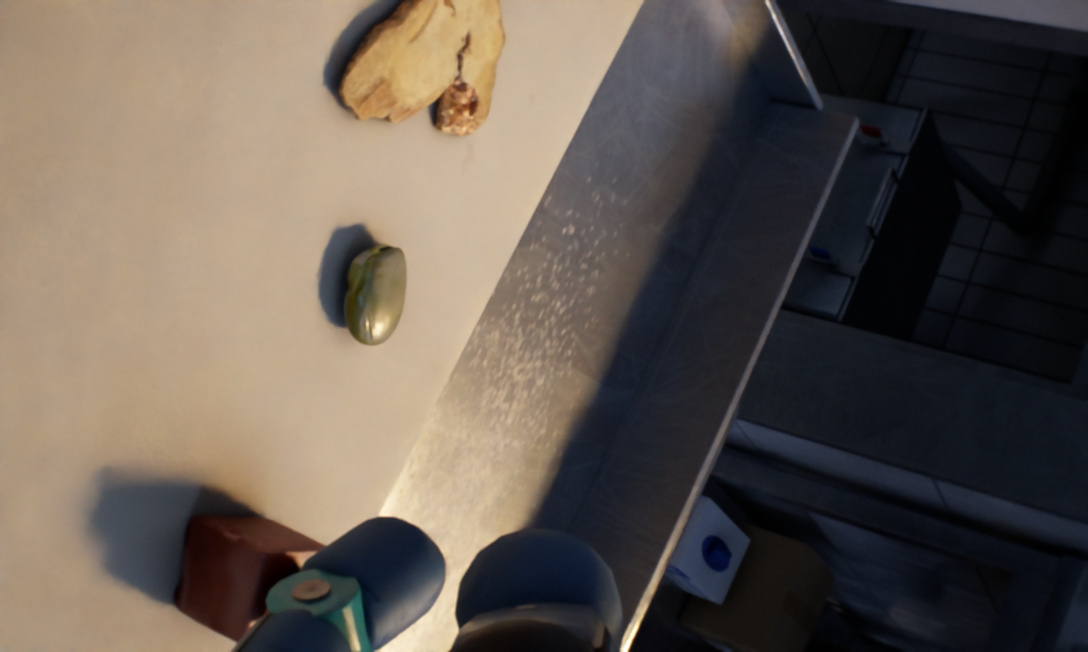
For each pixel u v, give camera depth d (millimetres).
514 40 380
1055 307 2557
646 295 599
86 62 266
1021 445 1661
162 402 307
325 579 192
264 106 310
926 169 2274
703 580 2108
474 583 138
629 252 578
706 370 602
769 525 2463
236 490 334
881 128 2241
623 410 608
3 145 255
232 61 298
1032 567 1738
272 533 327
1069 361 2498
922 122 2209
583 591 136
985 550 1777
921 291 2403
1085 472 1609
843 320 2120
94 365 288
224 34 294
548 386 553
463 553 533
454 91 358
